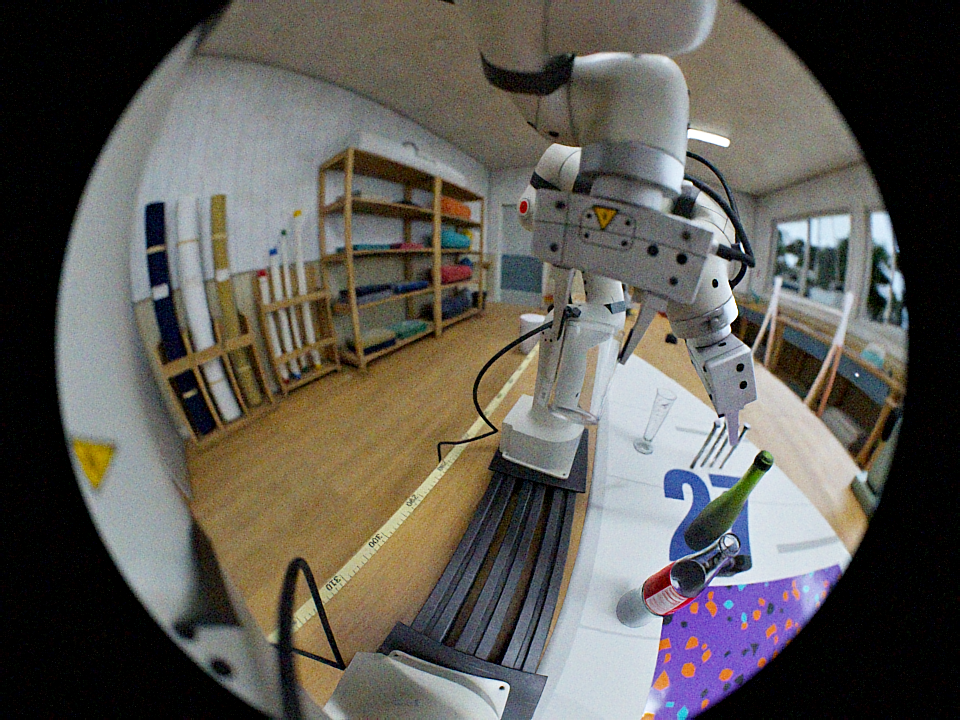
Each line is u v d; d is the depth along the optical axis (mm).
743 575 121
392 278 2705
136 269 418
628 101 78
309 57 716
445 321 3161
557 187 284
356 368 2114
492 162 3794
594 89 84
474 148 3178
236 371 1250
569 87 91
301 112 1086
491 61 73
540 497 337
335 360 1999
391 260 2622
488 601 185
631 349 179
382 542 277
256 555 469
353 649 113
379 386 1846
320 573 519
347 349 2184
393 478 1038
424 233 3022
